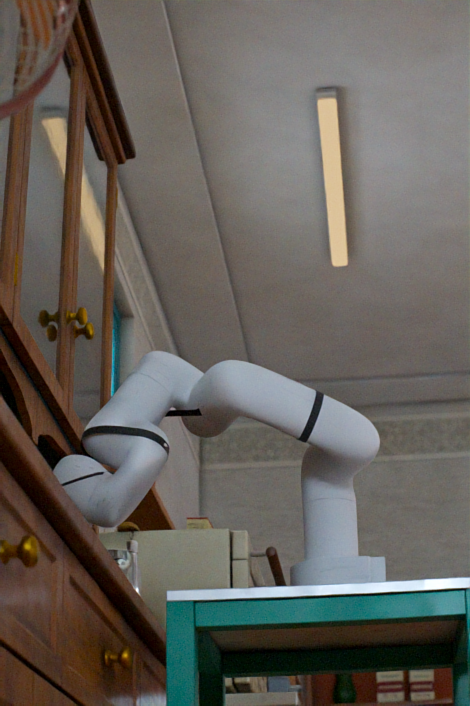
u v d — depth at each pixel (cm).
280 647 215.2
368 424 202.9
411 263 557.9
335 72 436.6
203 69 434.3
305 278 569.0
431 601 182.5
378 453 680.3
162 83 436.9
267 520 672.1
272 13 408.1
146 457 196.4
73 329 243.6
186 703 179.7
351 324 610.3
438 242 541.8
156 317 566.4
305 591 184.6
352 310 597.3
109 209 290.5
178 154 476.2
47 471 142.0
